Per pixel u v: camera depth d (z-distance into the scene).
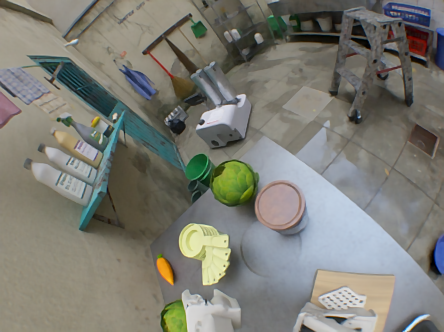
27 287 0.106
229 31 2.146
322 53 1.621
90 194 0.372
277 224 0.239
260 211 0.267
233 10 2.073
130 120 1.520
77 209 0.382
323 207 0.296
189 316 0.128
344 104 1.141
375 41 0.490
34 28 0.489
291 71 1.774
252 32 2.491
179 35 2.034
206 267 0.306
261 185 0.410
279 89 1.722
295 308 0.221
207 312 0.133
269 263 0.301
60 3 0.779
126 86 2.133
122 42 1.683
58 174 0.300
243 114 1.618
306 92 1.461
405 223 0.537
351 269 0.204
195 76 1.428
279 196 0.260
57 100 0.562
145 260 0.481
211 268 0.292
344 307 0.156
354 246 0.222
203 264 0.324
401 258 0.152
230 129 1.426
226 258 0.269
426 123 0.597
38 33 0.547
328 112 1.208
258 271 0.303
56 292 0.161
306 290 0.231
